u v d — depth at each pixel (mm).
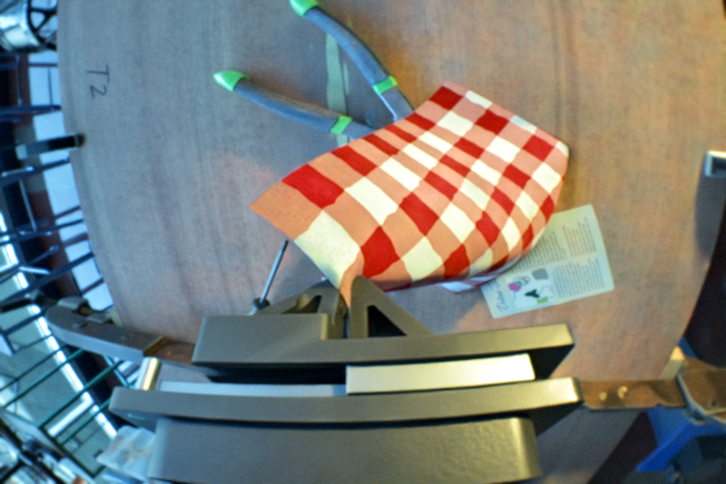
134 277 493
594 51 255
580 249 329
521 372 84
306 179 154
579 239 326
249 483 69
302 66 326
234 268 438
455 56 290
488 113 299
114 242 477
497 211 246
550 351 88
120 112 393
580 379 385
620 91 263
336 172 169
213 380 101
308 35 311
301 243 133
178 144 391
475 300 379
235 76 323
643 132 271
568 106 283
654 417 570
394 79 302
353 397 81
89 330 524
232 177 391
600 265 329
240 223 411
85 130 417
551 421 87
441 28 282
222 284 453
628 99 264
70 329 525
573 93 277
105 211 459
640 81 254
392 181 193
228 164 386
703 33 212
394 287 181
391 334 134
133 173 422
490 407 76
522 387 79
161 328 522
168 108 376
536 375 100
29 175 1569
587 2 237
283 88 339
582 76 268
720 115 239
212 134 376
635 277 324
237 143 373
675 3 208
